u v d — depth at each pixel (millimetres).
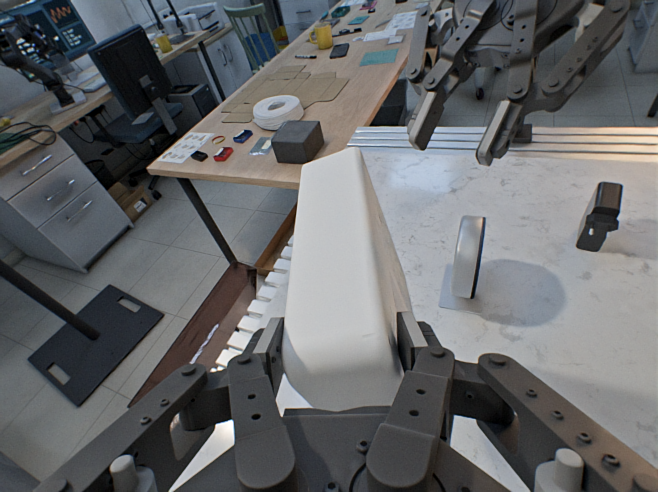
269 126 1174
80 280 2043
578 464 73
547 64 2664
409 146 796
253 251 1906
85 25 2236
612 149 649
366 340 138
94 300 1876
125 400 1445
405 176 720
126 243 2201
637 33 2346
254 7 2068
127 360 1582
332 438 87
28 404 1530
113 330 1701
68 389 1520
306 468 78
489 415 112
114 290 1898
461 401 114
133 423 96
